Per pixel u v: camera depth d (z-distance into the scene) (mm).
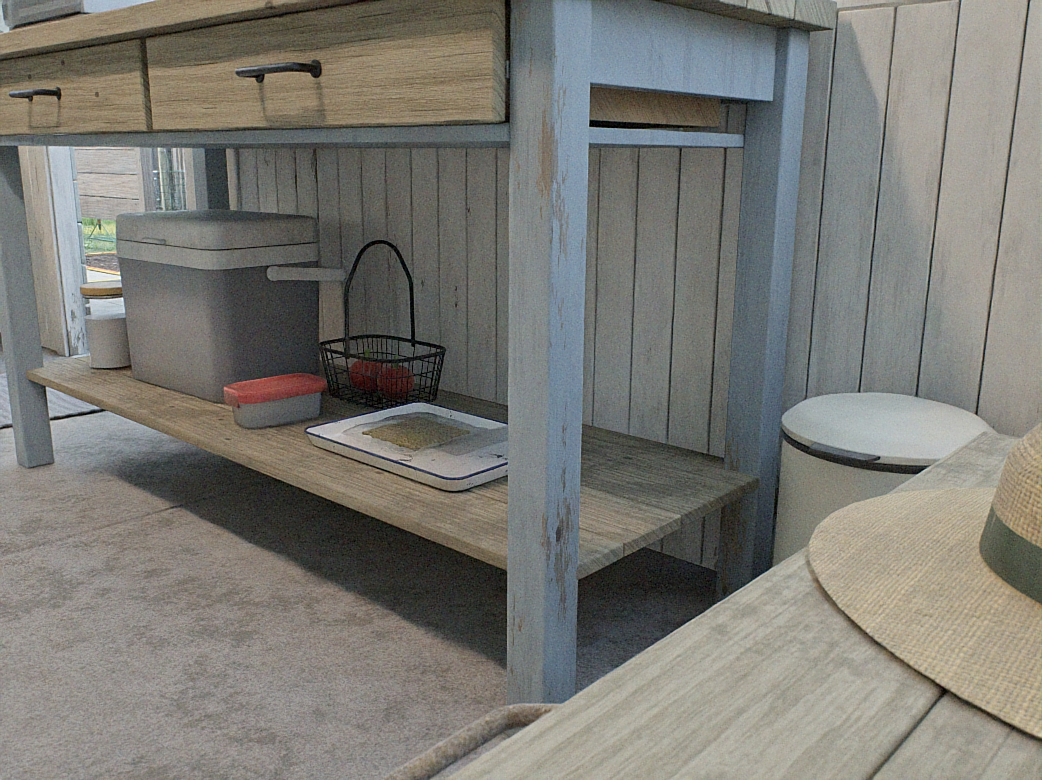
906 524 562
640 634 1369
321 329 2205
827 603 483
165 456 2163
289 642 1339
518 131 951
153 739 1115
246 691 1216
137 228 1829
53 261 3144
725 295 1468
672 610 1443
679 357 1545
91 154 5831
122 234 1870
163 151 7311
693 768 351
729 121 1413
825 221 1339
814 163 1335
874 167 1280
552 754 359
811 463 1102
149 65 1380
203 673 1257
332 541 1692
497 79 938
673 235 1513
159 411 1711
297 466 1413
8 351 2021
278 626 1385
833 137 1311
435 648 1326
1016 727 377
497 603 1461
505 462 1354
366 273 2057
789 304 1398
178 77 1331
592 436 1577
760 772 349
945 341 1256
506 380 1823
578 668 1277
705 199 1463
